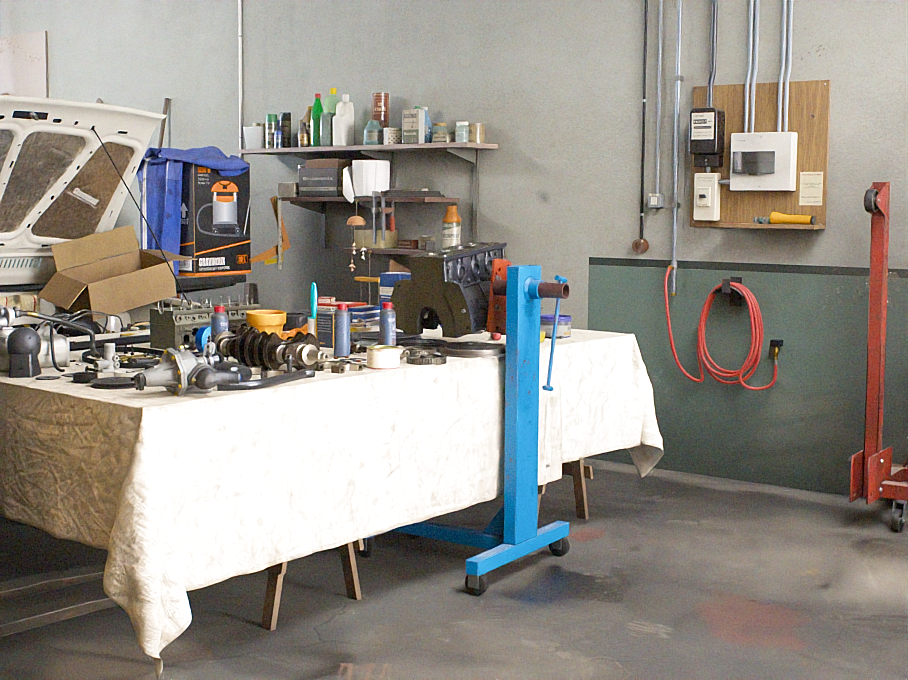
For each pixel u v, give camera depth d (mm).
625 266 6024
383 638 3637
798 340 5527
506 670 3392
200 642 3586
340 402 3589
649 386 4839
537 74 6229
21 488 3431
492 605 3942
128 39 8097
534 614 3860
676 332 5890
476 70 6451
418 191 6443
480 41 6419
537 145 6266
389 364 3784
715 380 5789
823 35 5334
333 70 7044
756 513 5142
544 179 6259
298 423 3457
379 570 4315
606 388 4711
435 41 6593
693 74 5719
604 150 6037
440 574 4274
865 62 5236
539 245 6312
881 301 4761
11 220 5399
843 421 5434
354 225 7051
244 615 3828
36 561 4374
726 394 5762
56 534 3307
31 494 3402
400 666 3416
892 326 5267
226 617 3807
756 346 5570
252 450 3329
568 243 6208
